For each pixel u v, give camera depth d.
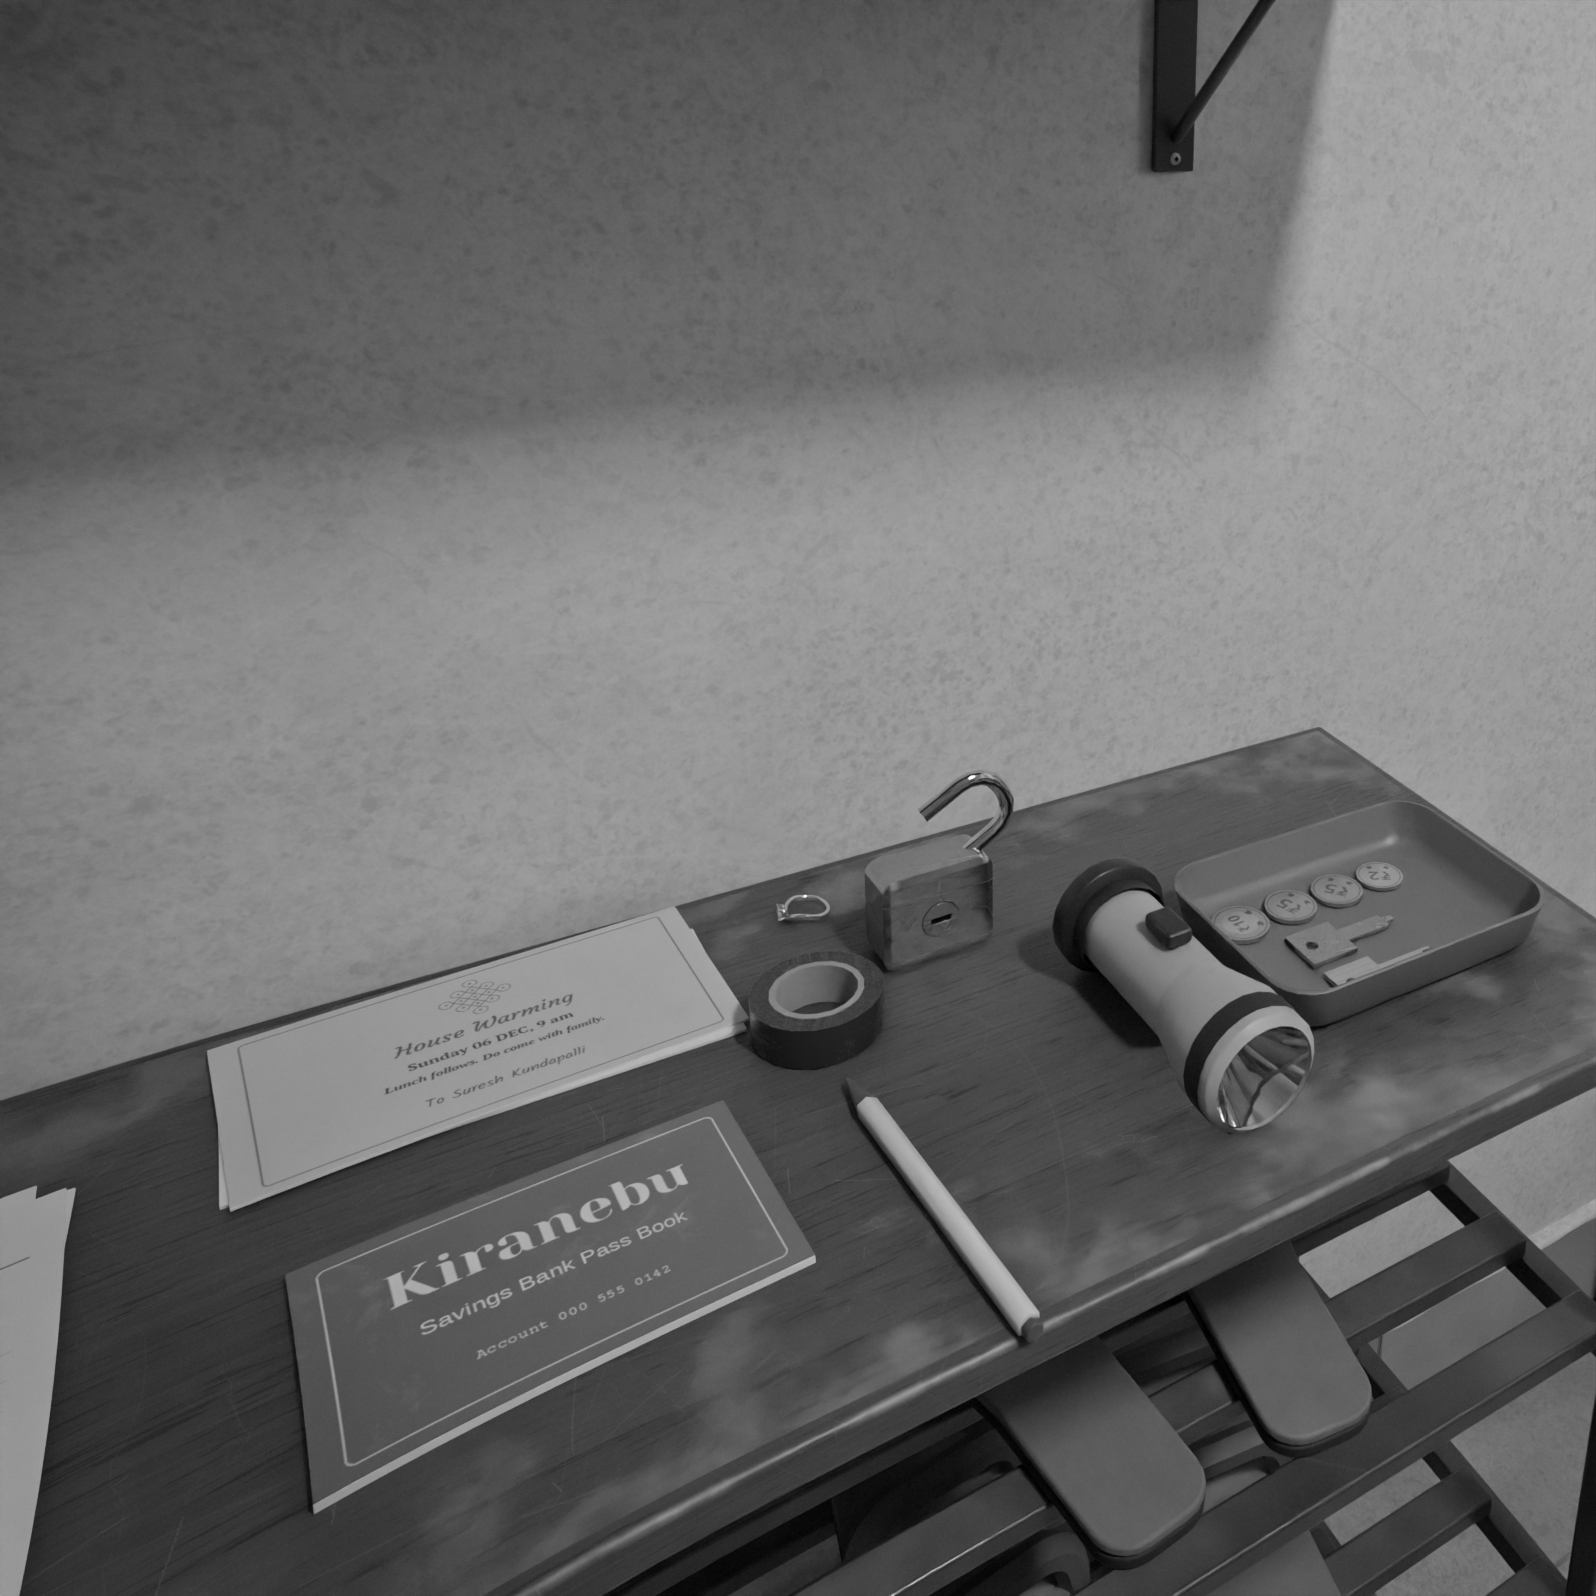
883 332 0.677
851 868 0.731
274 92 0.530
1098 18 0.688
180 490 0.550
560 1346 0.474
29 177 0.505
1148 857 0.751
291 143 0.536
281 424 0.561
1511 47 0.828
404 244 0.564
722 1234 0.517
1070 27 0.682
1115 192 0.720
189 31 0.513
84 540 0.541
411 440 0.586
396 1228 0.515
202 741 0.579
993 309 0.703
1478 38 0.813
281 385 0.557
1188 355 0.772
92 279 0.520
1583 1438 1.172
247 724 0.586
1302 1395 0.678
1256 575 0.843
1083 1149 0.565
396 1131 0.556
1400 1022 0.642
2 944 0.569
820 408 0.672
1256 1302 0.724
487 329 0.588
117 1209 0.529
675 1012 0.623
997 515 0.738
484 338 0.589
